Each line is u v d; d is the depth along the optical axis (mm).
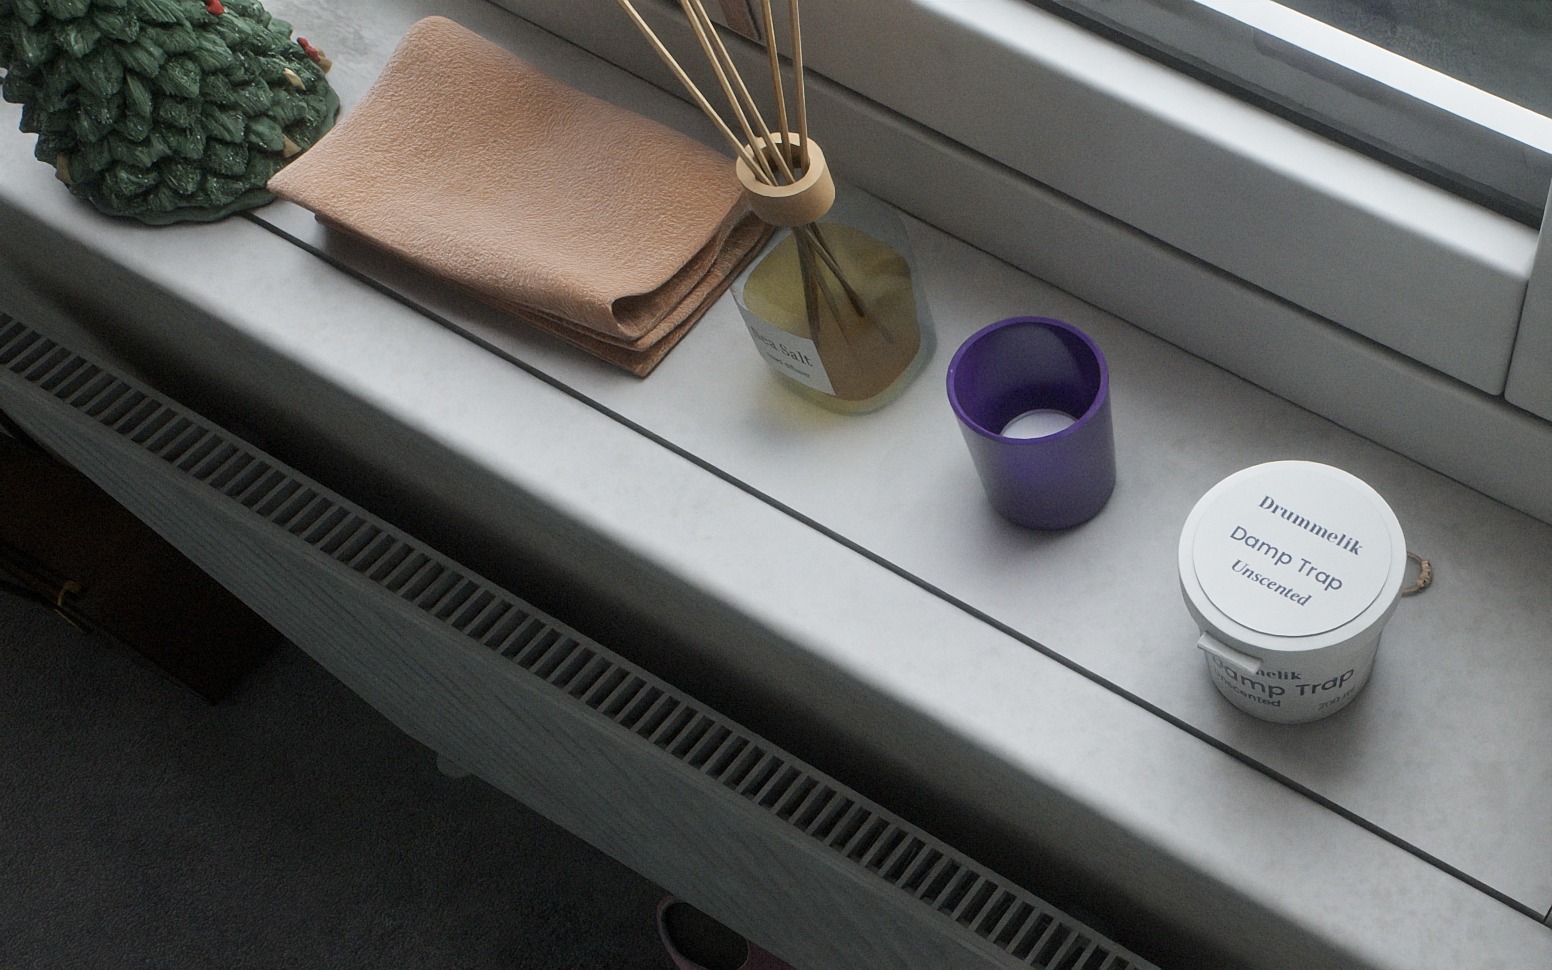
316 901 1510
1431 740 535
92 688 1610
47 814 1550
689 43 626
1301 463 504
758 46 608
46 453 1521
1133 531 573
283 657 1626
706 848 996
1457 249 484
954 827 868
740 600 561
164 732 1588
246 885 1517
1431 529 573
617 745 821
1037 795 719
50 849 1534
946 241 634
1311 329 553
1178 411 597
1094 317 617
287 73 628
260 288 620
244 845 1535
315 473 1007
